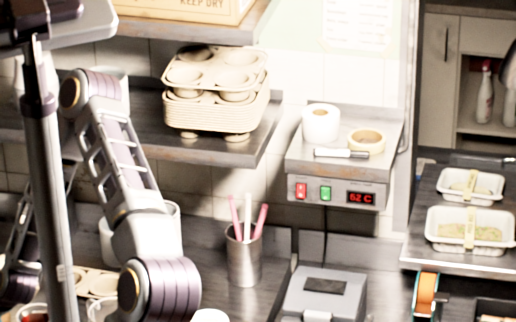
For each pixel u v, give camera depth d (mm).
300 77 3106
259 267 3249
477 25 4790
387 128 3046
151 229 2278
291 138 3200
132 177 2369
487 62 4975
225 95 2898
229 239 3192
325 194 2948
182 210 3397
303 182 2954
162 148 2949
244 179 3297
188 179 3341
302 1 3001
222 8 2747
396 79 3043
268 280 3285
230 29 2749
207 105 2890
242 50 3040
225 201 3347
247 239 3254
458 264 3068
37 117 1900
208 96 2927
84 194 3452
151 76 3210
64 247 2035
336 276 2981
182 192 3367
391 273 3303
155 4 2790
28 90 1889
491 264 3064
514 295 3201
